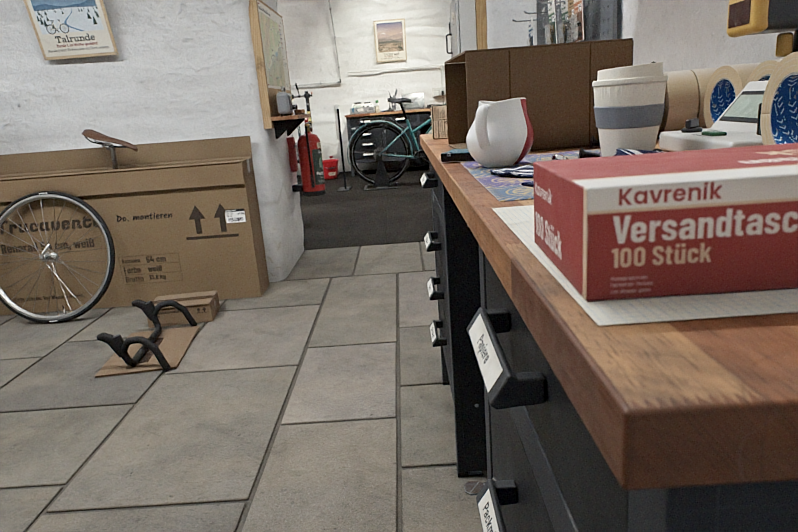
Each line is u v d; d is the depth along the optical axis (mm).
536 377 422
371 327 2607
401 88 8644
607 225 274
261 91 3178
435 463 1595
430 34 8194
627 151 736
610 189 270
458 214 1347
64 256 3109
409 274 3370
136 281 3144
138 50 3111
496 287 632
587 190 271
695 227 273
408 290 3084
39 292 3161
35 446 1839
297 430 1813
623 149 744
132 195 3023
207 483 1585
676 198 270
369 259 3765
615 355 228
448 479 1523
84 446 1817
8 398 2185
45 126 3202
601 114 771
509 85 1021
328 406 1946
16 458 1780
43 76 3143
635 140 758
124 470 1674
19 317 3137
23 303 3178
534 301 314
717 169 295
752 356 219
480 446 1504
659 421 189
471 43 3131
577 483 357
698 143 751
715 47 1334
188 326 2801
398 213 5258
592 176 305
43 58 3119
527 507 538
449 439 1702
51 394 2190
